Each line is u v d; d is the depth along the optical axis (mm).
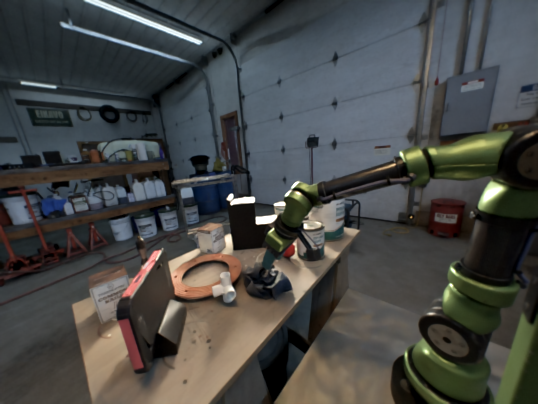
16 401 1023
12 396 1049
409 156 288
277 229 449
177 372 378
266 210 4150
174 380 364
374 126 2760
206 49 4566
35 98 5612
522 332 160
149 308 388
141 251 628
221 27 3856
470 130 2112
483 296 294
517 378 157
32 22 3291
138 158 3237
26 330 1494
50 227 2540
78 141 6353
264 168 4372
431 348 369
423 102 2321
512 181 240
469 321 313
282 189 4167
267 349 794
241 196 5226
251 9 3459
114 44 4070
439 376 354
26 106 5509
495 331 1153
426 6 2158
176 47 4346
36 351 1306
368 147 2875
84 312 564
